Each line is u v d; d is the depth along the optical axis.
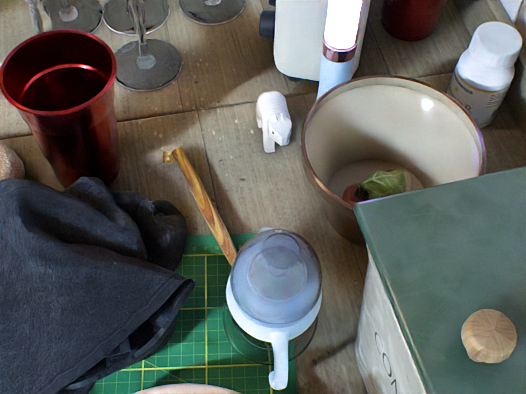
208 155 0.669
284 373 0.490
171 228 0.601
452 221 0.424
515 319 0.389
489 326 0.354
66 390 0.534
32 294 0.540
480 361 0.374
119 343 0.532
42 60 0.586
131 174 0.655
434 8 0.715
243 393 0.538
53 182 0.649
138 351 0.523
